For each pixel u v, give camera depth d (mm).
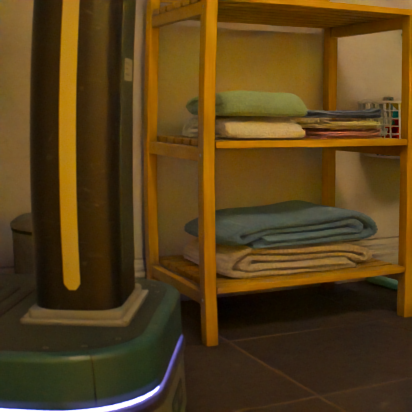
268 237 1485
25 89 1532
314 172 1909
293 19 1693
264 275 1483
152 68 1620
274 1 1427
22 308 873
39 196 819
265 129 1467
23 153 1534
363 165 1985
